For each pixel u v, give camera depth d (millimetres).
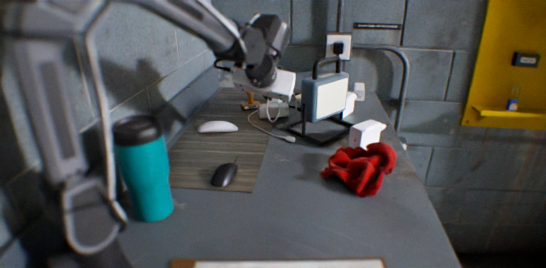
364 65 1191
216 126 842
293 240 502
